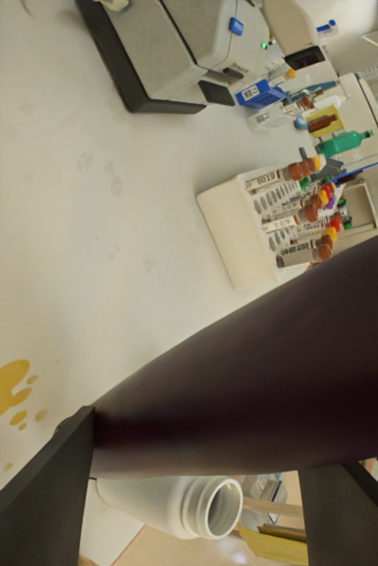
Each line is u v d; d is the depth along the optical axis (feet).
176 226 0.951
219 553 4.432
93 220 0.710
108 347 0.671
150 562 3.346
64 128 0.684
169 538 3.743
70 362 0.590
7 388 0.476
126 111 0.877
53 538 0.174
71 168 0.684
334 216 1.313
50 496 0.187
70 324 0.610
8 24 0.564
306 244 1.033
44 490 0.180
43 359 0.546
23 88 0.600
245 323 0.191
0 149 0.544
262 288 1.327
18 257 0.548
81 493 0.248
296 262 1.039
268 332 0.167
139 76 0.792
